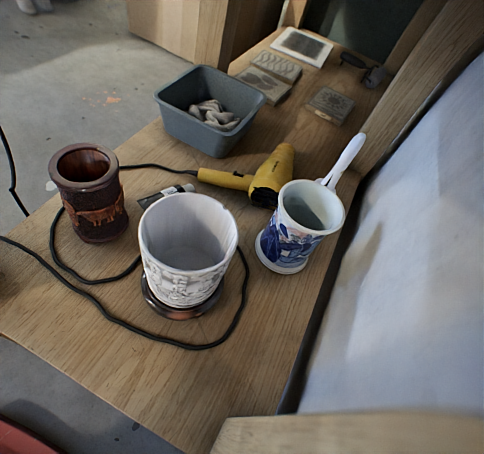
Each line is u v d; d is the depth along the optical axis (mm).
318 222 510
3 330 392
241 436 271
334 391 352
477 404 183
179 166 631
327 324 502
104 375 388
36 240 472
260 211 608
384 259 423
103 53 1179
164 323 443
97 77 1080
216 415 390
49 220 497
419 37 1039
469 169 326
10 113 890
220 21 642
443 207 339
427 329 253
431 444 86
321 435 141
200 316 444
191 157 655
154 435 525
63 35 1191
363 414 119
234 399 405
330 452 126
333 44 1202
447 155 400
